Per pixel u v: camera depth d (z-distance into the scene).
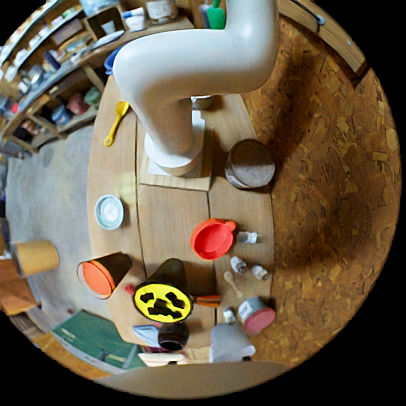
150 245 0.325
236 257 0.294
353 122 0.060
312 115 0.142
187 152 0.266
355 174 0.072
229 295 0.275
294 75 0.145
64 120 1.149
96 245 0.333
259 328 0.159
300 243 0.195
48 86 0.564
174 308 0.151
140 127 0.398
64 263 1.067
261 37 0.058
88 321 0.706
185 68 0.088
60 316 0.817
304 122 0.168
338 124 0.090
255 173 0.258
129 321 0.266
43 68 0.591
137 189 0.358
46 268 0.831
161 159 0.270
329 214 0.126
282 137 0.249
